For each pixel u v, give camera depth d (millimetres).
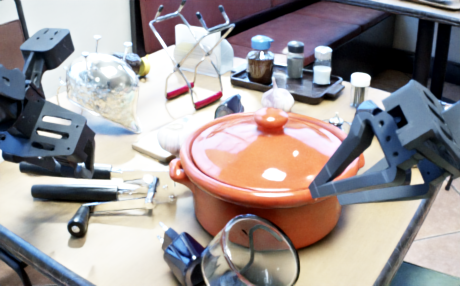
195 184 594
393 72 3280
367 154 821
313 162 597
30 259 607
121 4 1874
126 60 1056
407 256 1684
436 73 2607
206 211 617
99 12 1793
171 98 1011
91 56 847
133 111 871
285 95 936
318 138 640
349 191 365
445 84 3119
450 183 2020
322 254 606
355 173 600
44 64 522
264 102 942
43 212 676
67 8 1663
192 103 956
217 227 613
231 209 585
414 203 697
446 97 2928
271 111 622
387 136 341
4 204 689
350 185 359
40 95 527
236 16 2362
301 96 992
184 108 975
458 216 1877
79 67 839
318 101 986
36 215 669
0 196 707
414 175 763
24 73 512
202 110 967
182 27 1122
